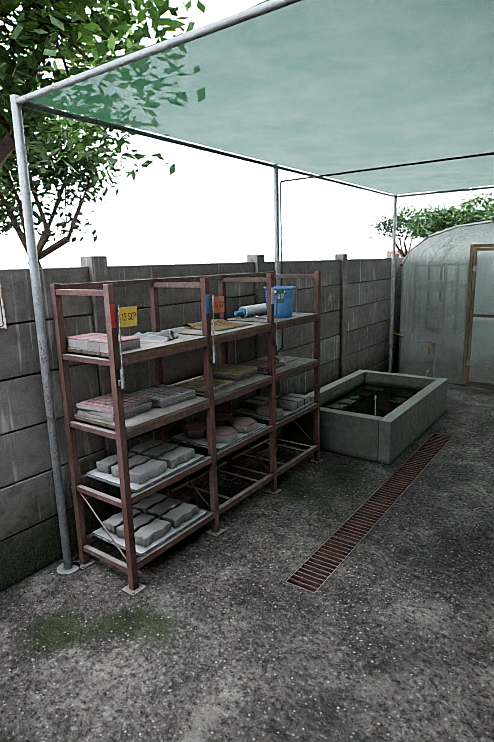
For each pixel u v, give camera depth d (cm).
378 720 200.0
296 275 436.4
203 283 307.2
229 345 438.2
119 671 227.9
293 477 427.7
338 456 470.4
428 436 516.1
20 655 238.7
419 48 187.4
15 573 292.4
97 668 229.9
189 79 224.3
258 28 179.4
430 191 647.4
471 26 171.8
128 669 228.9
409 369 759.6
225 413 396.9
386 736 193.1
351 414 464.5
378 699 209.6
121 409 262.7
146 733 197.1
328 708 206.1
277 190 447.8
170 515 319.9
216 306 313.6
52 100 255.6
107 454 337.2
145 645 243.2
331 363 606.4
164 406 304.2
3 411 276.8
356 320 654.0
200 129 310.4
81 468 322.7
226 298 429.8
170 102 257.1
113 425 272.7
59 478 293.0
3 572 286.2
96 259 311.9
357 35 182.3
